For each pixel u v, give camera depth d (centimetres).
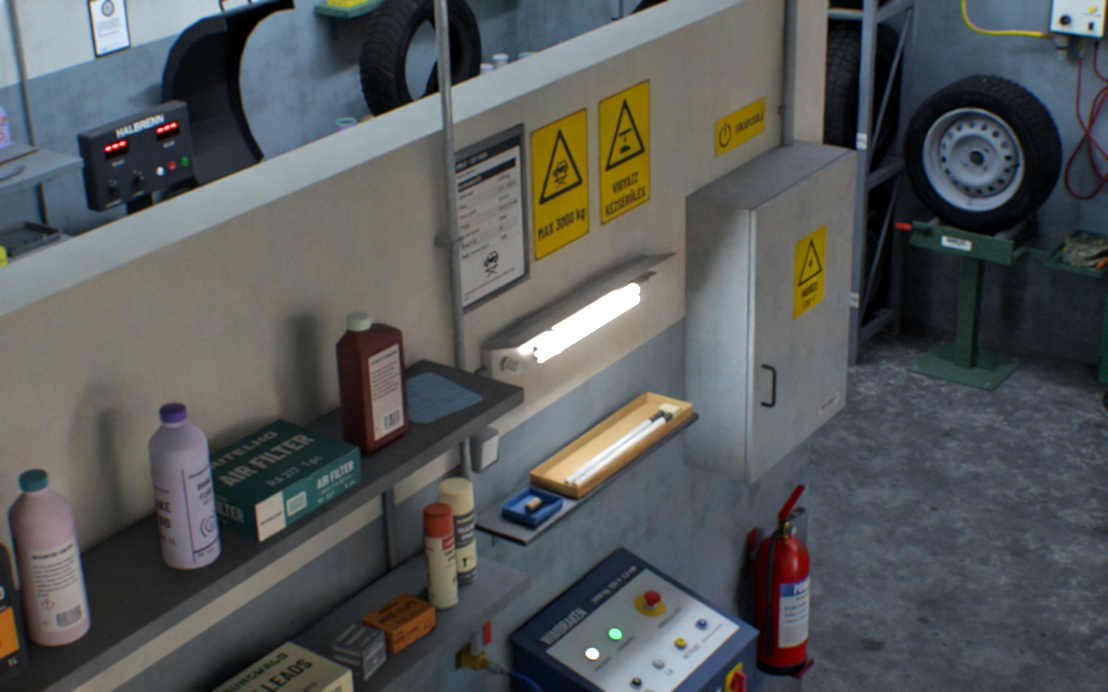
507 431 370.2
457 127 332.8
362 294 320.8
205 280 287.0
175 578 268.6
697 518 451.8
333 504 287.9
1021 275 743.8
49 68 625.8
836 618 573.1
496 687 389.7
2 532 263.9
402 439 307.8
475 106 341.0
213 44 673.5
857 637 563.0
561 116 360.4
